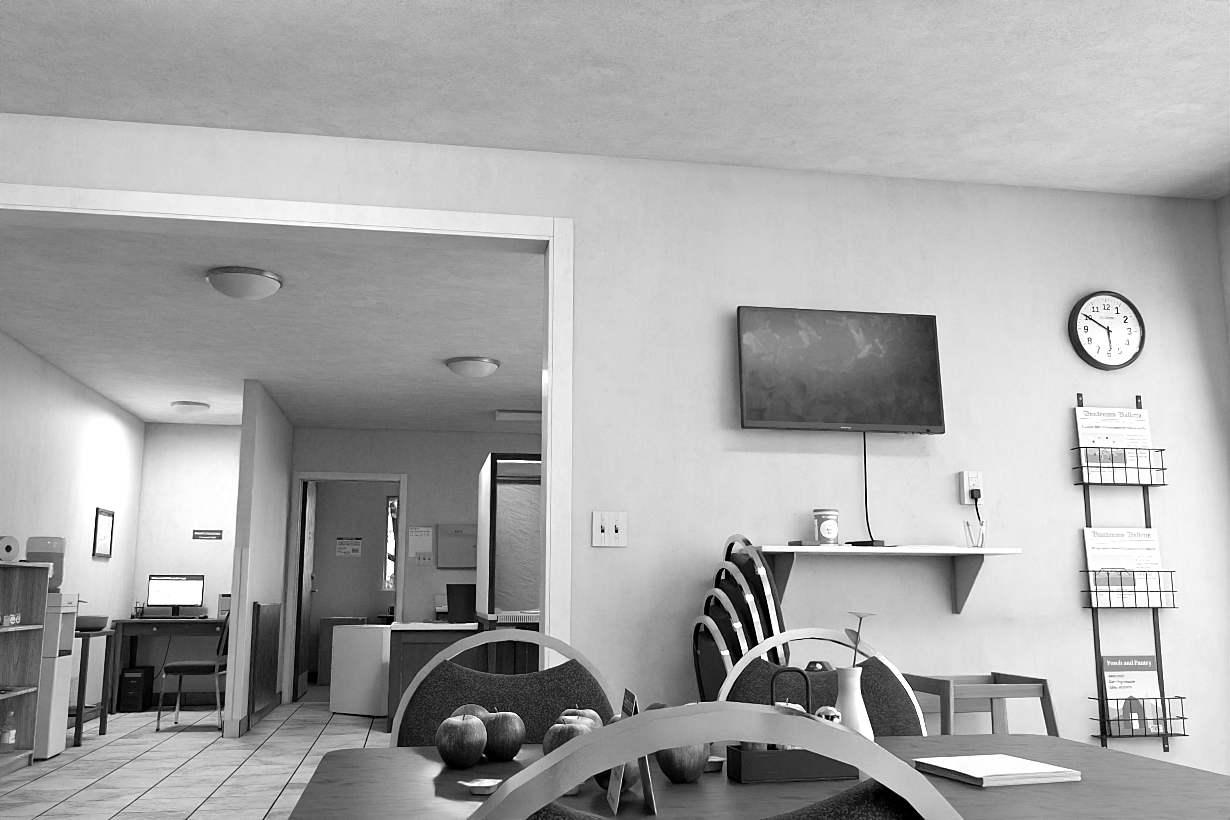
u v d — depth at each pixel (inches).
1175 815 47.31
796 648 144.58
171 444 390.60
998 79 128.30
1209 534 158.07
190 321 244.11
